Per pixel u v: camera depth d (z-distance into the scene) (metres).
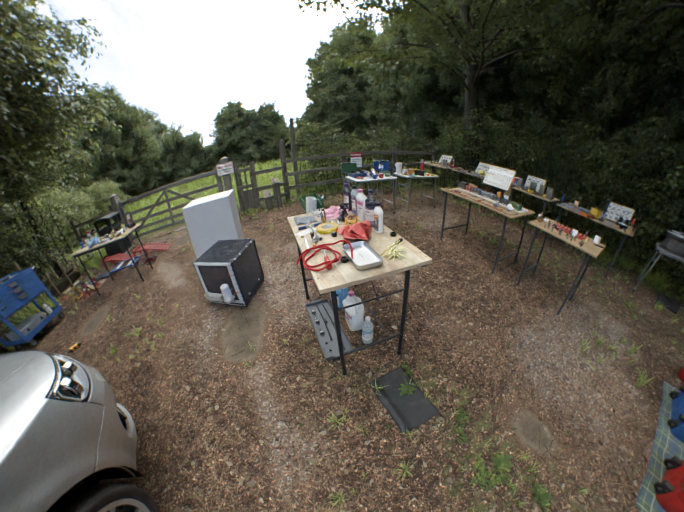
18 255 2.056
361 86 14.700
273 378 1.416
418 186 6.301
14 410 0.233
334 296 1.122
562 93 3.448
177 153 14.717
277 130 16.295
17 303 1.082
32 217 2.079
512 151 3.932
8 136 1.076
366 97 14.541
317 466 0.876
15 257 1.796
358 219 1.559
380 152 5.652
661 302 1.274
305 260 1.175
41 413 0.286
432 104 8.906
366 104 14.516
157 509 0.470
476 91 4.900
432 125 10.535
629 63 1.786
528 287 2.043
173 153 14.271
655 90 1.484
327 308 2.067
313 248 1.263
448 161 5.461
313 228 1.573
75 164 6.233
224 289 1.877
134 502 0.403
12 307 1.020
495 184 2.414
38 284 1.378
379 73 4.098
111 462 0.416
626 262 1.984
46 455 0.238
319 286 0.992
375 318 1.914
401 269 1.088
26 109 1.183
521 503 0.520
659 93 1.471
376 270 1.078
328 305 2.102
